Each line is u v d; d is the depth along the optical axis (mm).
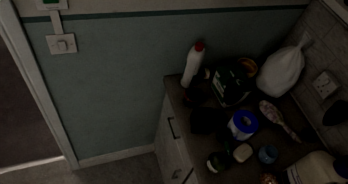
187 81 1062
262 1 944
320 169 749
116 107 1226
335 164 711
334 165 714
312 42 1049
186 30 942
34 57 809
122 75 1040
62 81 956
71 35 787
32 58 801
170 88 1094
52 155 1694
